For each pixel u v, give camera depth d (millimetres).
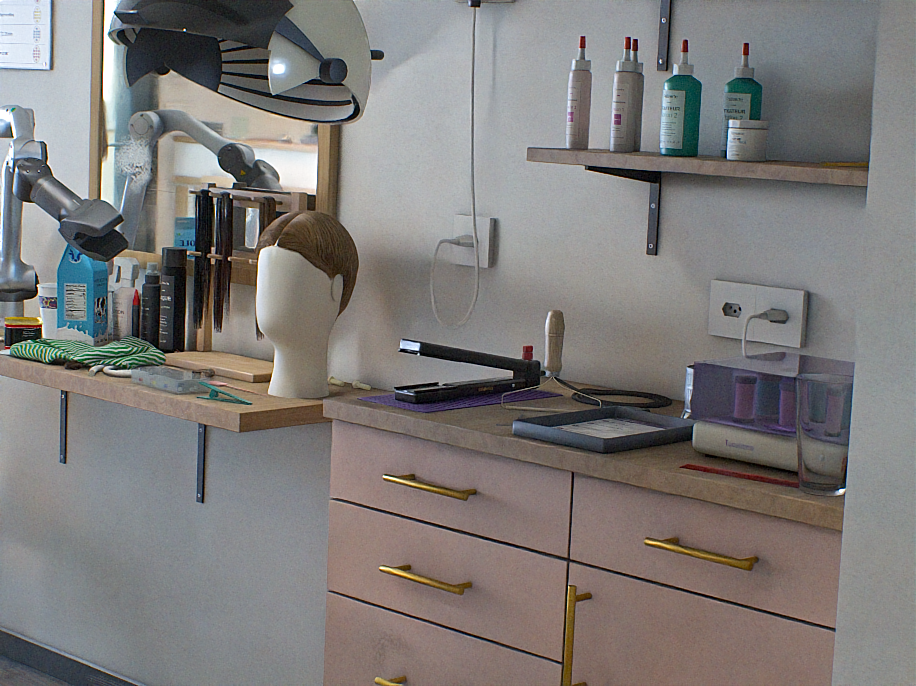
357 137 3645
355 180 3656
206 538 4043
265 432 3887
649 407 3049
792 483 2483
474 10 3369
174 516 4115
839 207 2915
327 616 3063
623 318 3222
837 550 2389
